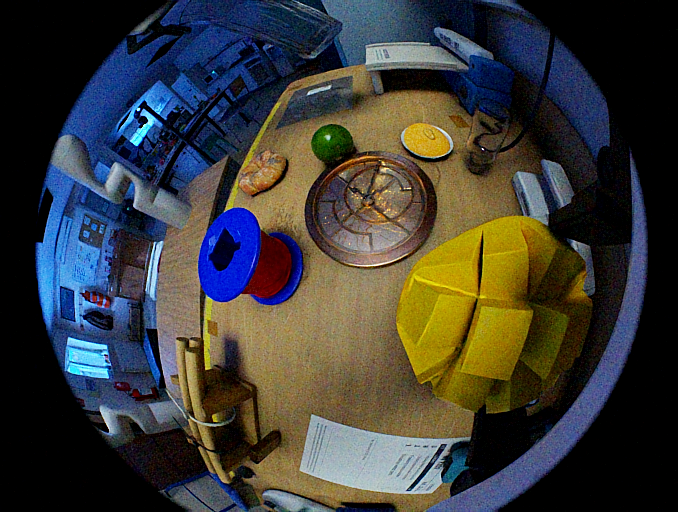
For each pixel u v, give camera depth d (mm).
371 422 140
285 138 303
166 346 354
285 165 265
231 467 81
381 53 224
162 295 413
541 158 151
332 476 114
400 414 135
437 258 66
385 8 167
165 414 176
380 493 83
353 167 220
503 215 160
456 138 203
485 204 170
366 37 295
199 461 440
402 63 186
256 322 212
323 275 204
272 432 152
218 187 440
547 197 121
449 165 196
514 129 176
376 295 182
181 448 466
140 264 1979
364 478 104
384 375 155
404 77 281
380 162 205
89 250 926
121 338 1386
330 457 130
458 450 82
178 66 1492
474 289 55
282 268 191
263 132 340
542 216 123
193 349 139
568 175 107
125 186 223
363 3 158
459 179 188
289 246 221
